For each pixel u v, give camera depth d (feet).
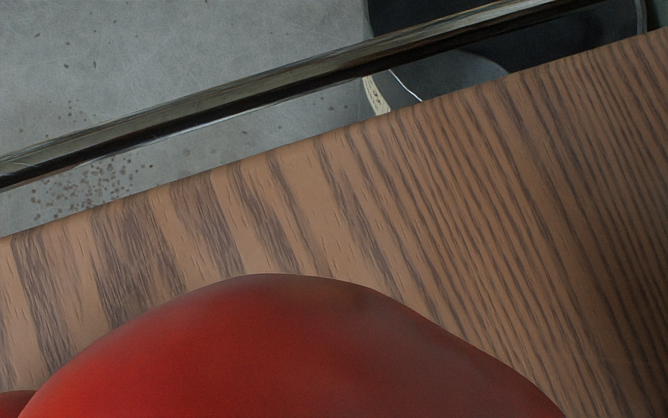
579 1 1.283
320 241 0.844
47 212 3.899
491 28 1.264
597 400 0.815
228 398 0.240
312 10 4.218
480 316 0.831
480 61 4.142
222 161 3.997
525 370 0.820
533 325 0.831
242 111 1.224
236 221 0.845
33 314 0.813
